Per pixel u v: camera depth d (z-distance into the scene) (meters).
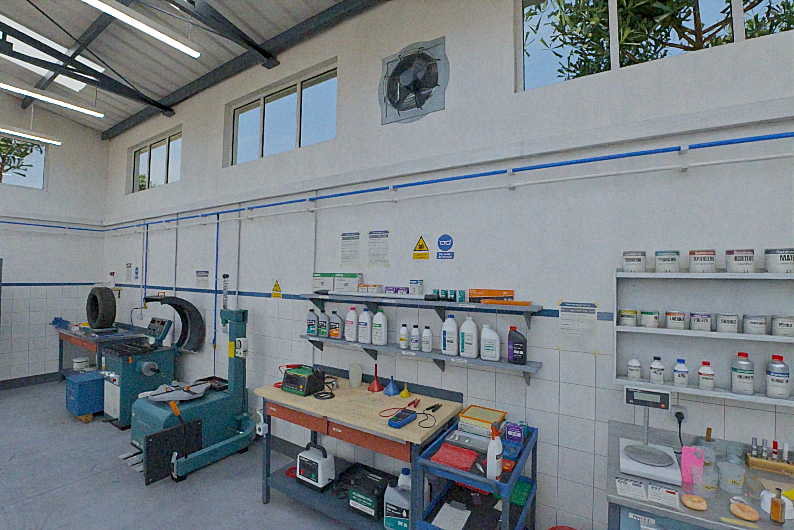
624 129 1.967
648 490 1.435
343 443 3.052
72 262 5.673
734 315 1.650
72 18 3.469
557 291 2.187
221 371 4.044
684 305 1.840
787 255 1.542
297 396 2.564
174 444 2.874
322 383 2.698
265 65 3.689
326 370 3.156
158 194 5.015
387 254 2.868
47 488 2.732
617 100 2.040
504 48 2.409
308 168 3.387
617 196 2.029
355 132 3.091
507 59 2.396
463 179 2.542
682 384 1.751
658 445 1.733
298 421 2.502
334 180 3.123
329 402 2.456
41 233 5.336
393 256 2.839
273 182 3.655
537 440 2.217
